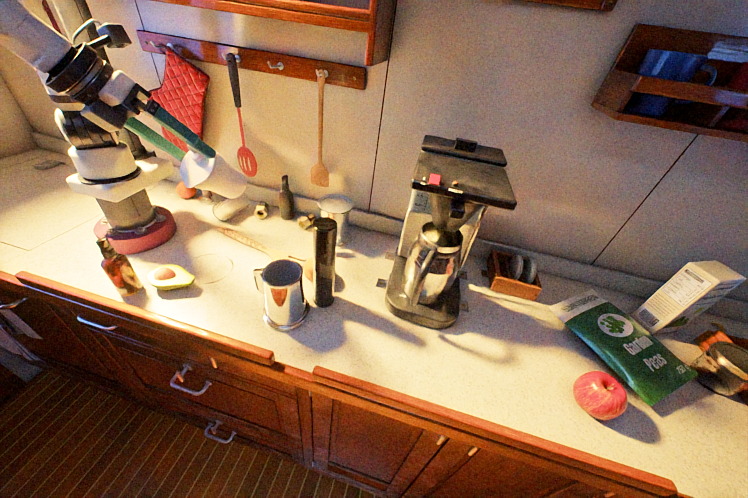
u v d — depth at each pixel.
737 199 0.626
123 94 0.357
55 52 0.314
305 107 0.753
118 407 1.206
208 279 0.676
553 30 0.544
